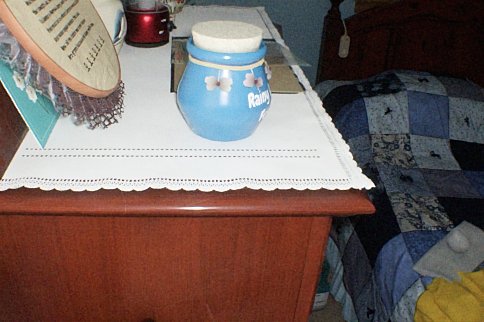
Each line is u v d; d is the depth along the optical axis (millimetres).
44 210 439
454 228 1343
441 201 1573
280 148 552
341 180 501
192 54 510
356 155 1820
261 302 560
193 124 544
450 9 2186
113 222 478
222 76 507
